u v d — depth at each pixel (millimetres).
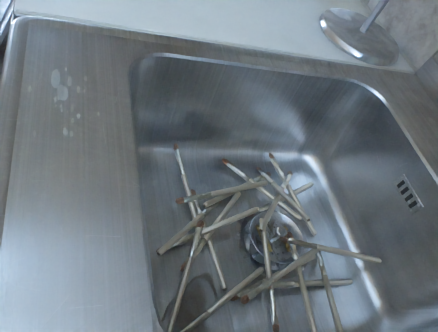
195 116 535
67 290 252
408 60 631
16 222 269
